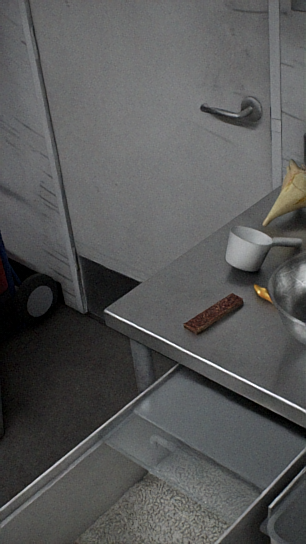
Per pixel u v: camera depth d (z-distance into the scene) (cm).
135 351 158.0
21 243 312.4
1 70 264.7
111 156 248.1
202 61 203.0
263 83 192.8
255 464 143.4
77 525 155.3
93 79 236.3
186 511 158.7
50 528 149.4
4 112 275.7
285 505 136.4
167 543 158.0
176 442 172.6
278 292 140.5
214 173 219.7
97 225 272.0
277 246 164.6
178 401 159.0
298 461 141.9
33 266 314.7
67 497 150.3
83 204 271.8
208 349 140.0
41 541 148.6
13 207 303.2
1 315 292.7
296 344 138.5
